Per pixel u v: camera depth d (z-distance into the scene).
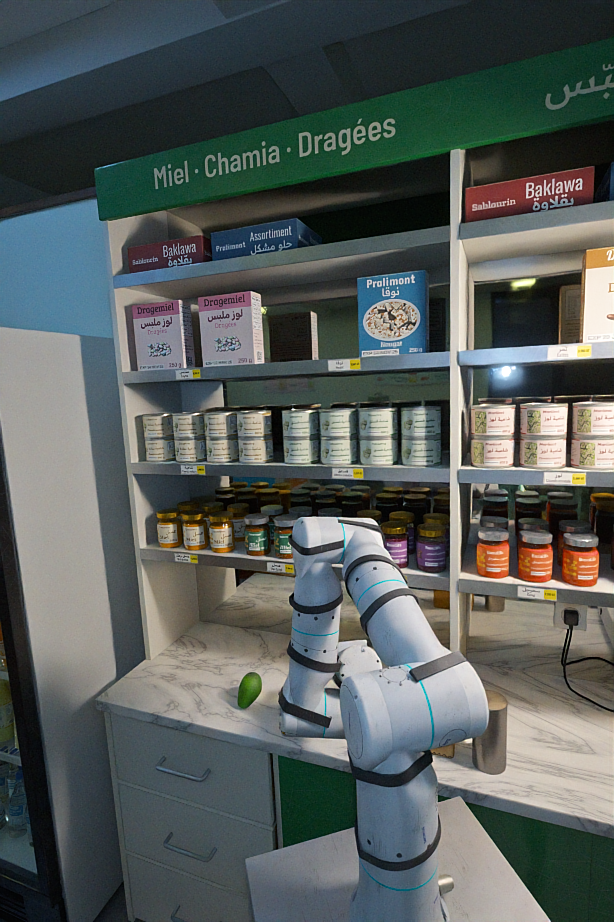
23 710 1.422
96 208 1.819
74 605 1.585
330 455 1.347
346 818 1.253
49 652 1.499
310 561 1.029
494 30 1.831
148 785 1.480
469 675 0.744
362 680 0.731
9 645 1.397
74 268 1.897
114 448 1.738
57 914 1.560
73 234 1.874
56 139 2.472
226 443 1.473
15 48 1.788
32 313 2.007
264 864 0.903
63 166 2.766
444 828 0.960
